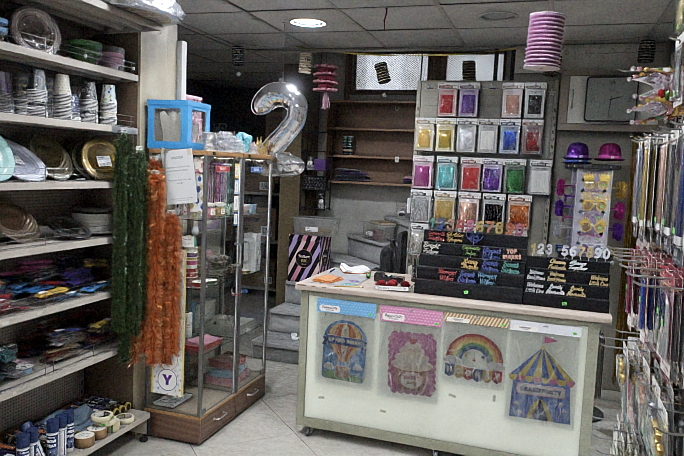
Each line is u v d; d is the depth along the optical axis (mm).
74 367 3102
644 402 1495
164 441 3576
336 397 3664
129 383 3614
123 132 3253
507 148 4458
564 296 3293
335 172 6191
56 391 3492
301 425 3875
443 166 4615
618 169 4044
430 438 3506
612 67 4390
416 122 4644
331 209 6239
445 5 3562
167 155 3450
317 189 5807
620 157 4062
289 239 5693
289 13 3927
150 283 3408
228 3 3744
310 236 5627
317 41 4773
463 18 3854
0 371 2885
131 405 3621
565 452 3291
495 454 3385
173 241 3405
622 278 4424
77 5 2906
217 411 3705
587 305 3246
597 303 3230
